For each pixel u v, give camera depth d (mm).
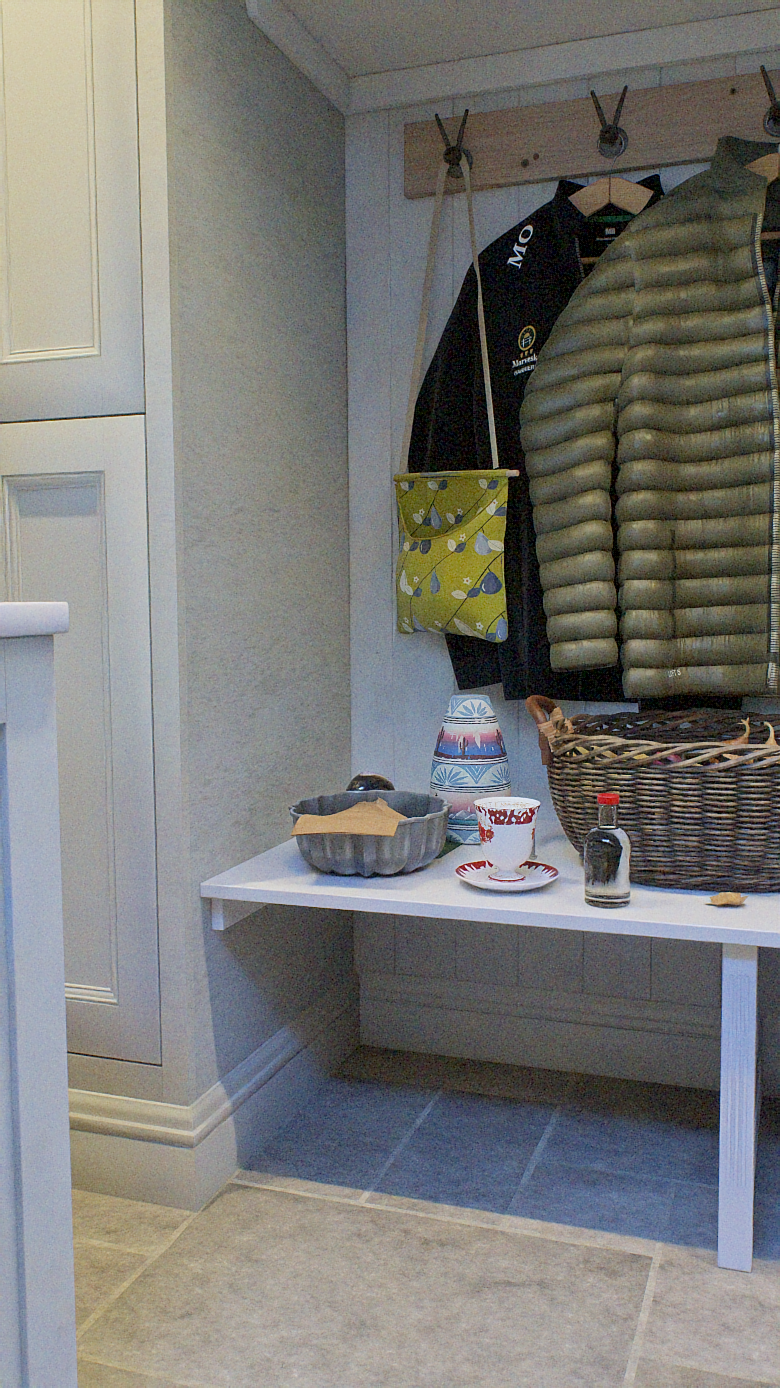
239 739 1921
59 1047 1140
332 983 2327
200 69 1755
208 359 1797
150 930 1782
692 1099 2148
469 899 1694
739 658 2006
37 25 1735
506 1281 1587
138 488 1727
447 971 2364
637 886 1761
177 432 1713
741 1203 1597
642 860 1731
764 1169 1887
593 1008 2258
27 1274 1099
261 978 2018
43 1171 1119
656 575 1990
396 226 2274
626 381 1996
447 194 2236
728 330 1984
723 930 1546
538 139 2148
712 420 2008
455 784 2030
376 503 2334
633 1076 2235
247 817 1955
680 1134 2011
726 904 1656
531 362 2127
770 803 1649
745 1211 1596
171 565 1719
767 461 1944
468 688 2279
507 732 2282
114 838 1793
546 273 2111
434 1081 2236
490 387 2131
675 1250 1658
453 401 2196
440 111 2228
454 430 2200
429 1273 1607
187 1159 1769
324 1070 2244
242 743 1932
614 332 2014
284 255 2047
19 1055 1081
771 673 1937
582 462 2014
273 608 2034
